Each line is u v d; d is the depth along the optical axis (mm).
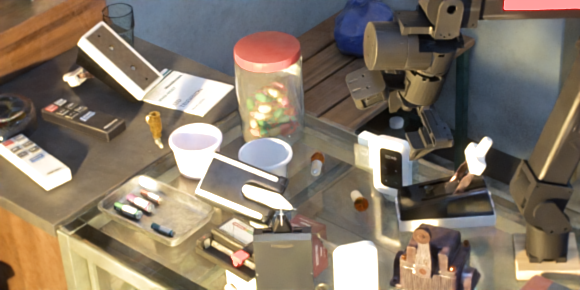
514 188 1944
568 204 3643
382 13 3453
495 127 3668
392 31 1732
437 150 3858
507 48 3511
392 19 3485
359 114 3253
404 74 1802
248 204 2099
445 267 1918
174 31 3270
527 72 3504
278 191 2097
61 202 2197
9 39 2483
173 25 3261
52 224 2150
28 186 2239
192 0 3282
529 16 1745
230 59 3467
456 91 3595
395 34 1731
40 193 2221
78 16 2595
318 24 3627
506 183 3737
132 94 2411
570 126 1854
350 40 3409
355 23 3418
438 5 1705
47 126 2387
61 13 2559
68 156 2306
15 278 2339
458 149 3690
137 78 2409
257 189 2103
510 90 3571
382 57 1730
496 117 3648
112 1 3078
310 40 3558
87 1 2599
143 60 2440
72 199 2203
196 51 3356
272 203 2093
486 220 2081
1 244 2315
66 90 2484
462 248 1962
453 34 1724
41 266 2254
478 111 3682
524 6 1737
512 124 3621
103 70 2414
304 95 3337
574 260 1983
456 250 1945
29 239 2239
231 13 3409
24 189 2233
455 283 1931
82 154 2309
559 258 1975
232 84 2471
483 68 3598
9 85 2509
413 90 1803
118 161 2286
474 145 2062
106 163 2283
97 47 2402
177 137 2244
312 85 3377
